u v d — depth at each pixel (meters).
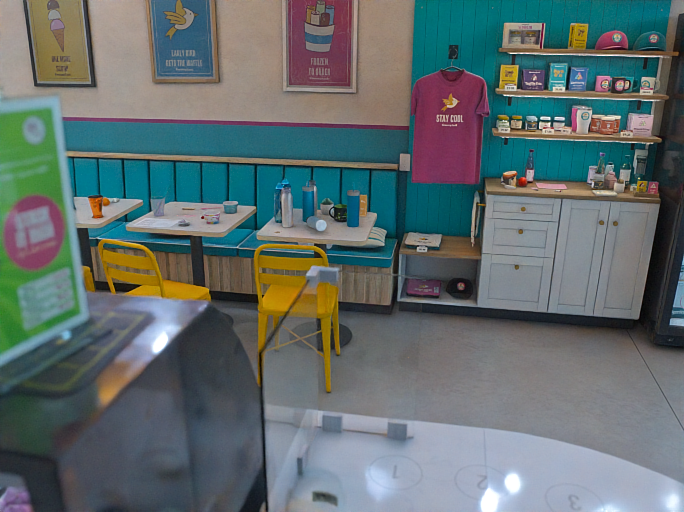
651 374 3.447
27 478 0.598
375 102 4.223
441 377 3.412
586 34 3.673
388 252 4.073
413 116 4.179
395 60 4.107
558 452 1.419
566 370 3.491
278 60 4.253
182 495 0.892
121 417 0.703
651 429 2.941
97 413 0.658
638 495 1.278
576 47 3.668
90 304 0.935
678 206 3.492
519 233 3.855
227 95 4.403
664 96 3.624
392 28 4.043
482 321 4.117
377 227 4.304
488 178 4.184
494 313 4.154
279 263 3.024
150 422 0.776
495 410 3.101
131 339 0.820
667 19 3.693
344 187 4.362
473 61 3.990
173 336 0.836
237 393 1.110
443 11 3.924
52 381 0.713
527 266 3.950
